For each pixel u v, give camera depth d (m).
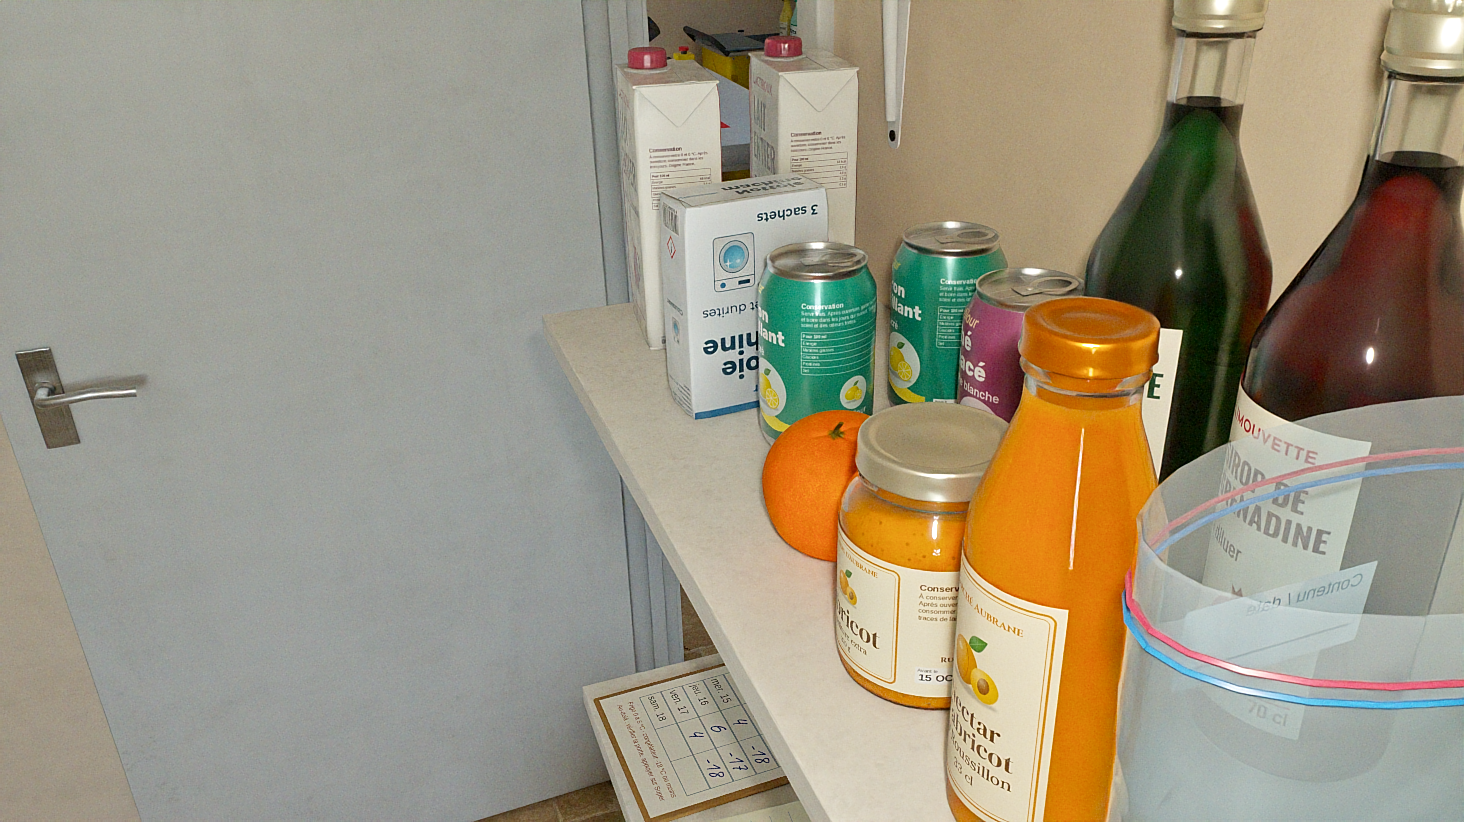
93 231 1.546
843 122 0.774
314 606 1.892
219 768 1.950
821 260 0.617
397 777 2.094
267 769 1.986
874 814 0.412
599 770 2.269
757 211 0.658
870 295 0.610
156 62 1.493
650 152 0.739
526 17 1.638
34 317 1.562
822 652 0.495
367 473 1.831
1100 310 0.337
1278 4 0.473
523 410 1.887
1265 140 0.491
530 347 1.846
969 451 0.433
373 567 1.903
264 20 1.518
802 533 0.534
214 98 1.534
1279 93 0.480
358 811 2.093
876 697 0.468
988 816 0.384
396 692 2.019
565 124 1.720
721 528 0.588
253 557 1.818
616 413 0.713
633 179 0.762
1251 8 0.408
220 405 1.701
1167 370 0.450
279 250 1.642
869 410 0.643
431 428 1.840
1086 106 0.601
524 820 2.213
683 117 0.733
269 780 1.996
